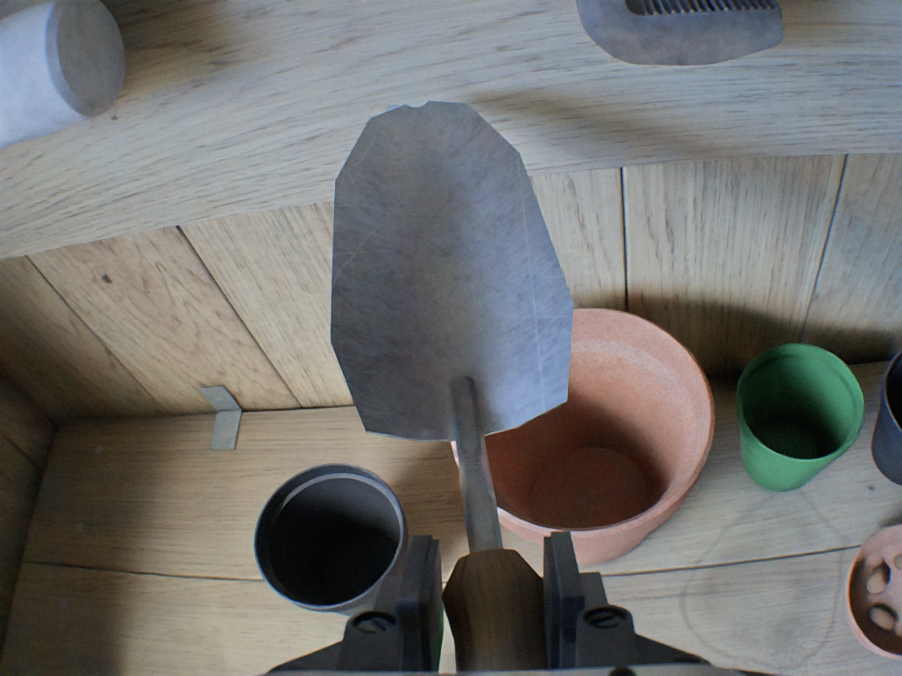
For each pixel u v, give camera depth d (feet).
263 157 1.193
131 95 1.080
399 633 0.485
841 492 1.570
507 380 0.789
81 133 1.143
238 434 2.040
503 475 1.560
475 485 0.658
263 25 0.980
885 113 1.016
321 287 1.630
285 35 0.995
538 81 1.048
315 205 1.421
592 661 0.434
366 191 0.912
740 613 1.474
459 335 0.836
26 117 0.840
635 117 1.089
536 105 1.086
